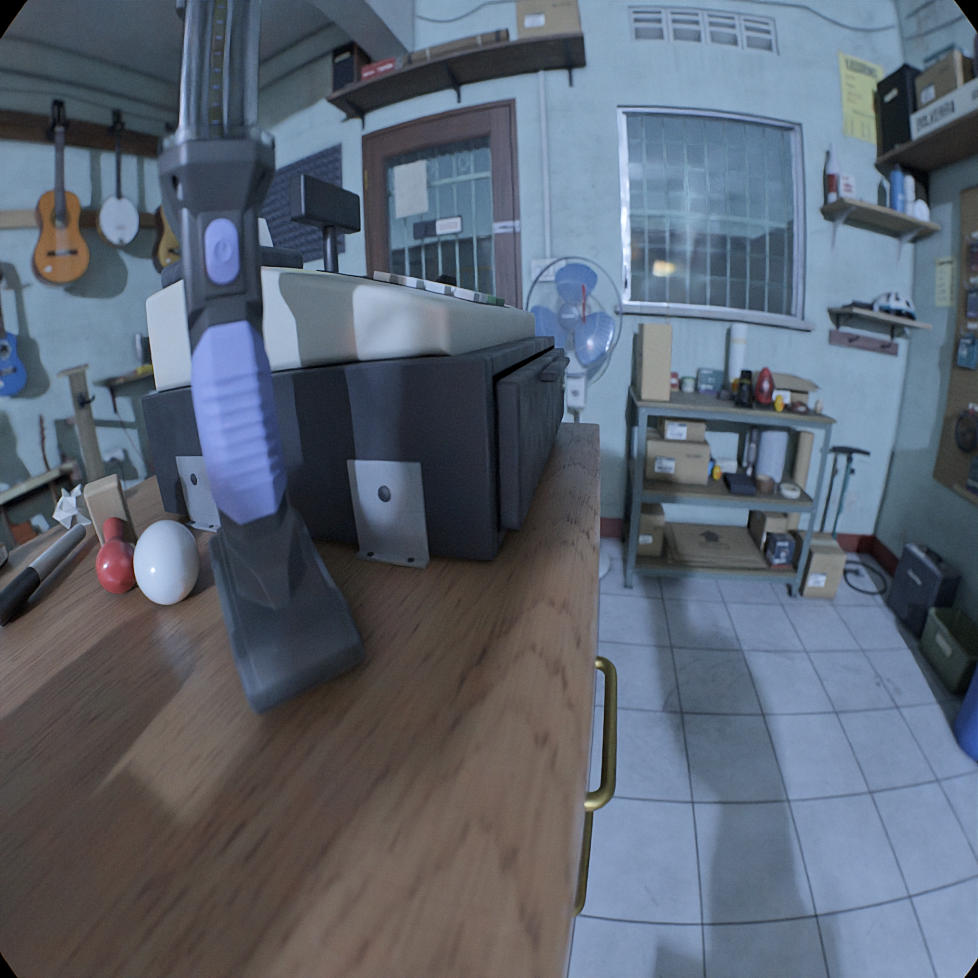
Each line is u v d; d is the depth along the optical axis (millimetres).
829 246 1426
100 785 88
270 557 146
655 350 1508
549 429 336
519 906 78
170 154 88
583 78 1517
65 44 860
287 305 215
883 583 1527
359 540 236
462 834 96
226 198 107
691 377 1779
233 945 61
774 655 1295
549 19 1270
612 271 1805
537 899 79
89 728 106
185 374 256
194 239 106
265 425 141
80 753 96
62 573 210
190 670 146
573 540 244
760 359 1718
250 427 136
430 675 152
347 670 154
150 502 339
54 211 1090
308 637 137
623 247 1780
